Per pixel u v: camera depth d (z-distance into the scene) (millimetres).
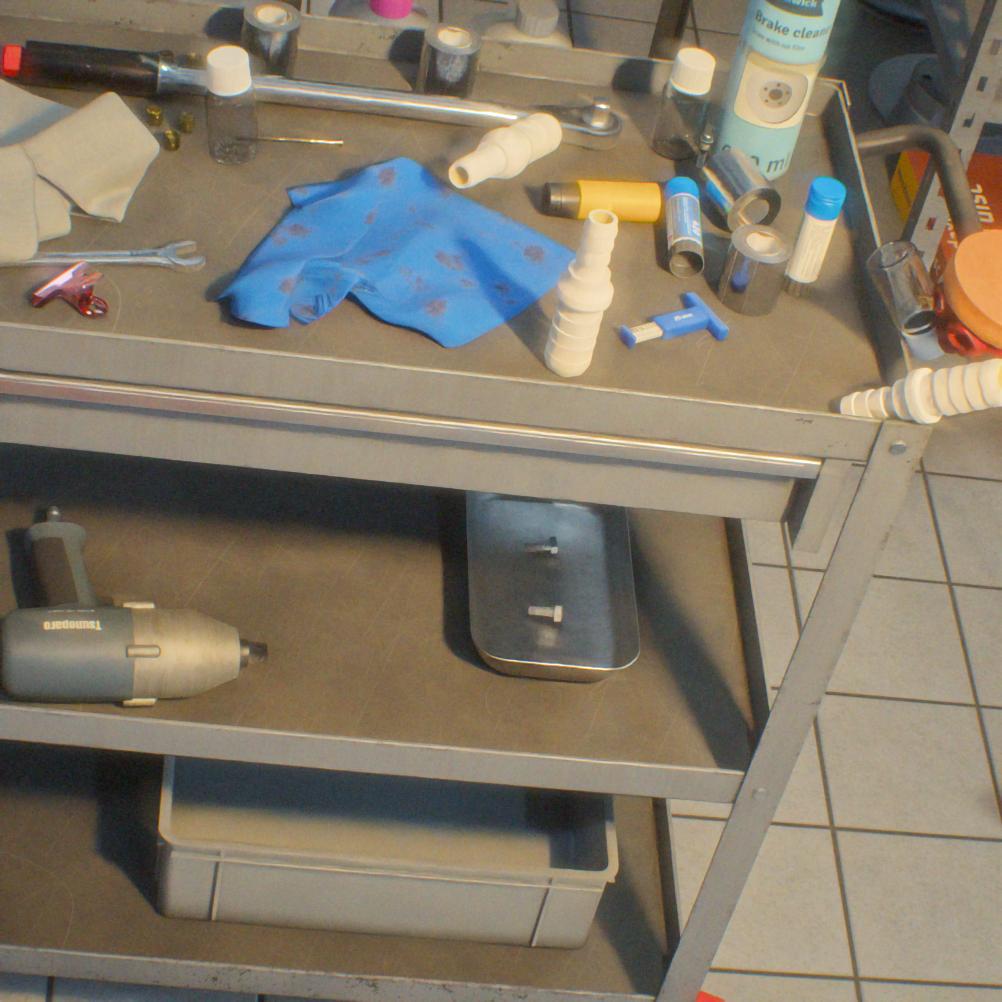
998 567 2826
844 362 1685
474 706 1899
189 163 1719
